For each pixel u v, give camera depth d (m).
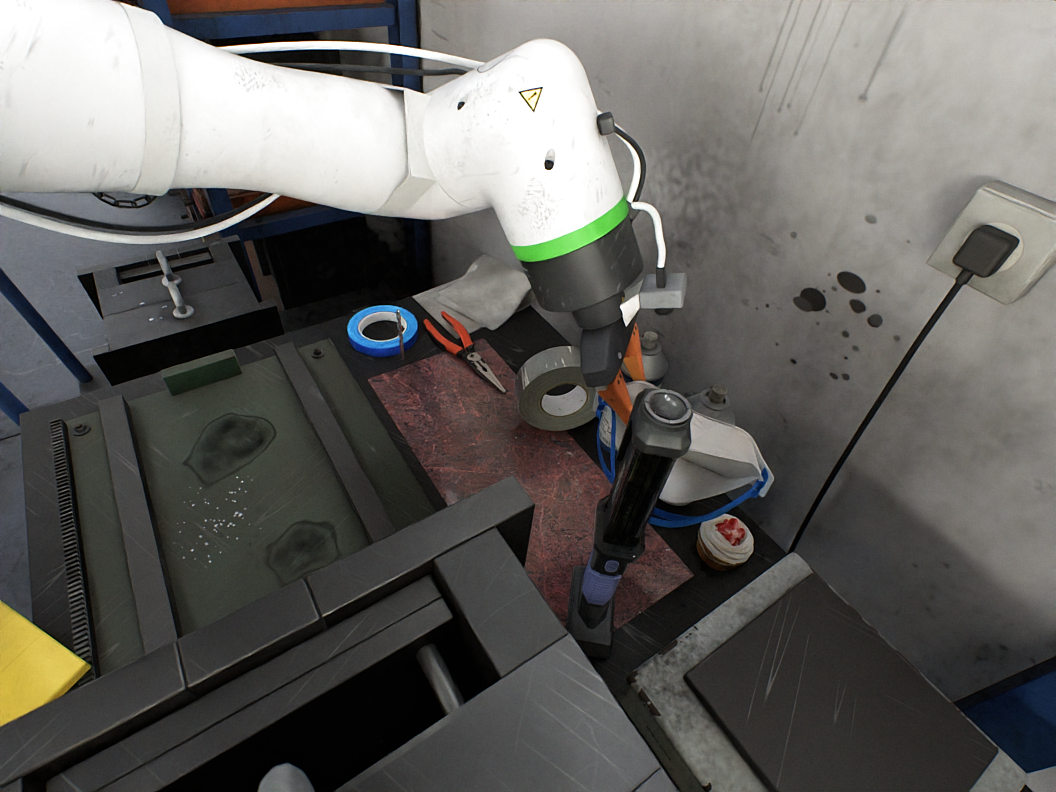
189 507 0.689
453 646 0.313
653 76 0.847
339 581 0.281
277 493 0.711
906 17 0.561
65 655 0.531
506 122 0.386
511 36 1.098
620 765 0.234
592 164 0.409
